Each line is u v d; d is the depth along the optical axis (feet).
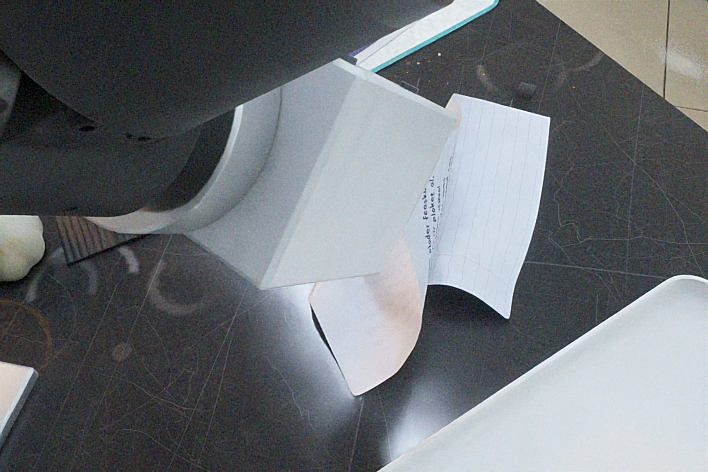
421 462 1.100
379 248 0.690
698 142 1.511
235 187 0.519
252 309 1.308
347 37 0.296
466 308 1.289
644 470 1.090
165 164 0.460
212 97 0.322
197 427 1.174
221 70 0.299
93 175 0.419
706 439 1.115
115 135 0.383
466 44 1.742
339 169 0.536
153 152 0.443
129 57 0.287
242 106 0.482
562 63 1.684
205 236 0.561
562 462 1.103
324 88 0.508
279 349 1.255
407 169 0.646
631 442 1.117
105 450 1.158
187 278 1.357
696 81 5.868
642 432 1.126
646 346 1.216
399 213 0.686
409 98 0.574
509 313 1.265
